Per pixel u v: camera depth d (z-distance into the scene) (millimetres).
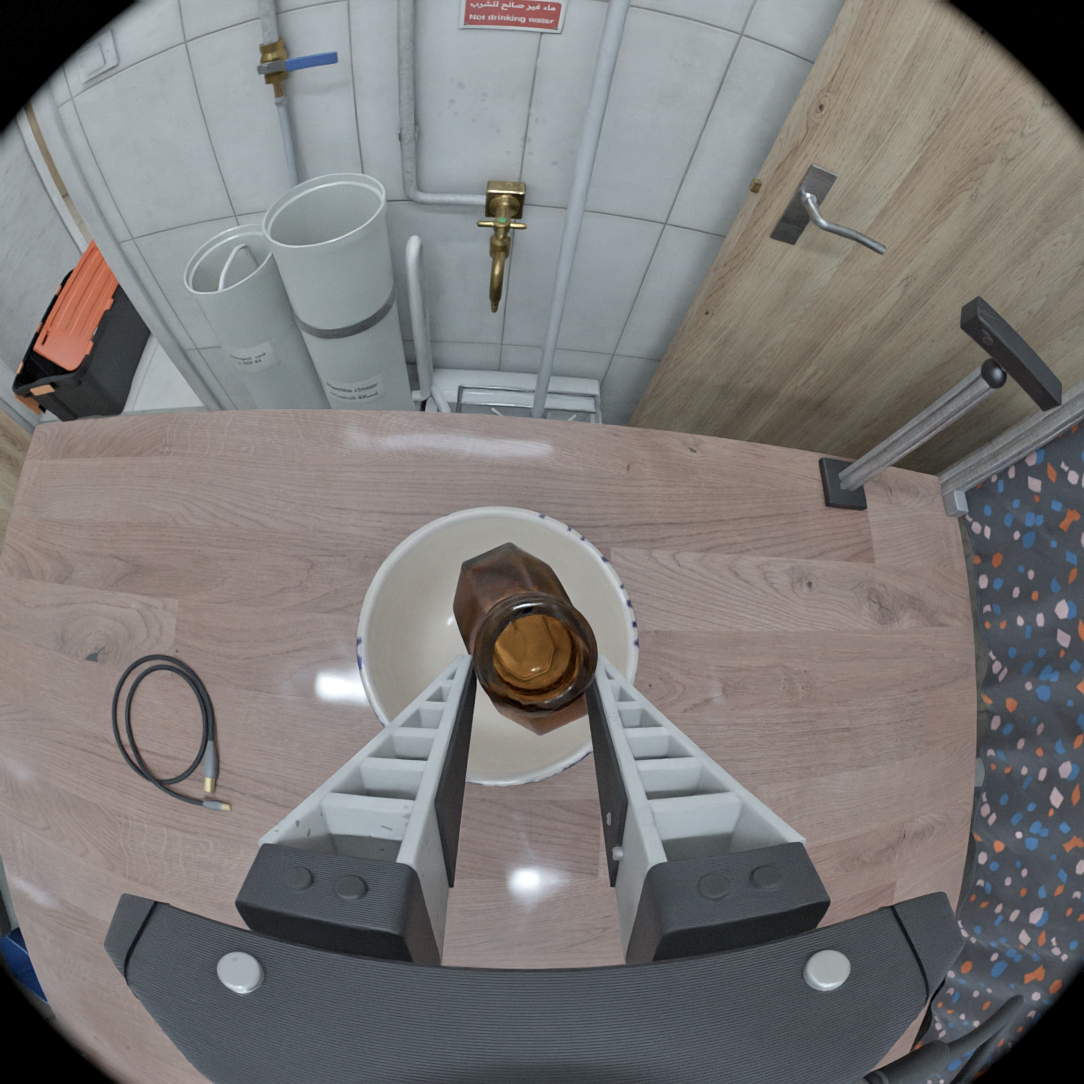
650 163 658
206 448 501
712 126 571
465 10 393
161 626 444
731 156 621
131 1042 263
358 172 662
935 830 474
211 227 709
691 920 54
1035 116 228
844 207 544
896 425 1073
